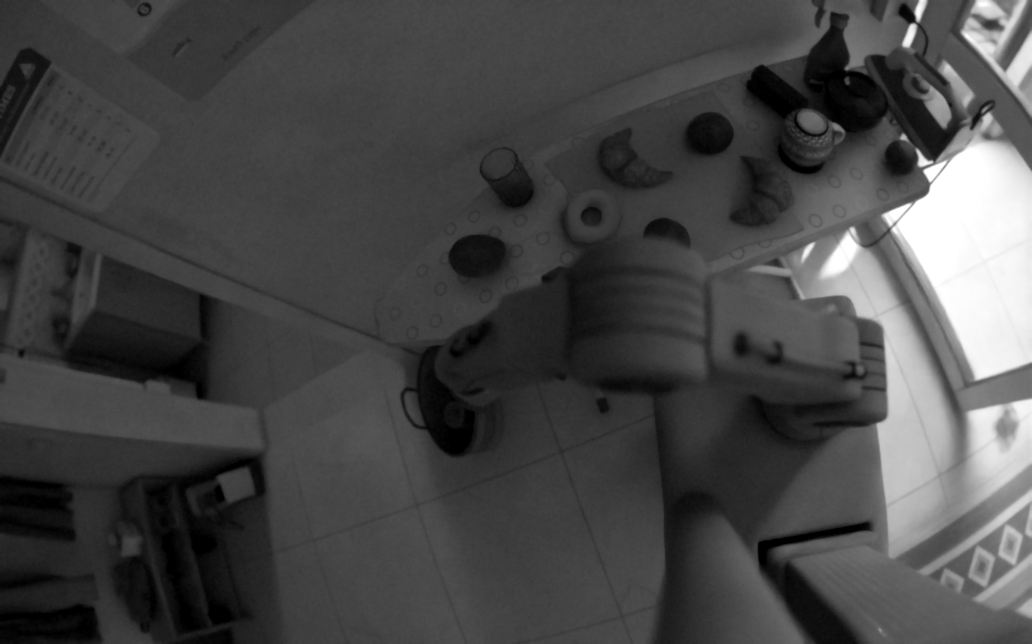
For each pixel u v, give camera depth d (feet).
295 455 6.122
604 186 2.475
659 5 1.910
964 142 1.823
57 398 2.984
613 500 4.956
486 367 1.109
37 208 1.174
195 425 5.055
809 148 1.983
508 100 2.309
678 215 2.346
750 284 4.955
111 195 1.508
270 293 3.035
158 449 4.458
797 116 1.953
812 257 4.817
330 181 2.343
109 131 1.212
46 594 2.746
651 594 4.683
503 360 0.903
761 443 1.672
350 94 1.853
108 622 3.879
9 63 0.526
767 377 0.839
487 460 5.374
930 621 0.652
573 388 5.263
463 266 2.340
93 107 1.049
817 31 2.244
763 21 2.124
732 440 1.704
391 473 5.663
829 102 2.008
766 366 0.826
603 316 0.727
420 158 2.492
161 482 5.360
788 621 0.378
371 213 2.766
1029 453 3.706
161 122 1.381
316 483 5.950
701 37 2.193
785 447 1.645
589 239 2.337
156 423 4.398
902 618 0.716
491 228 2.606
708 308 0.778
